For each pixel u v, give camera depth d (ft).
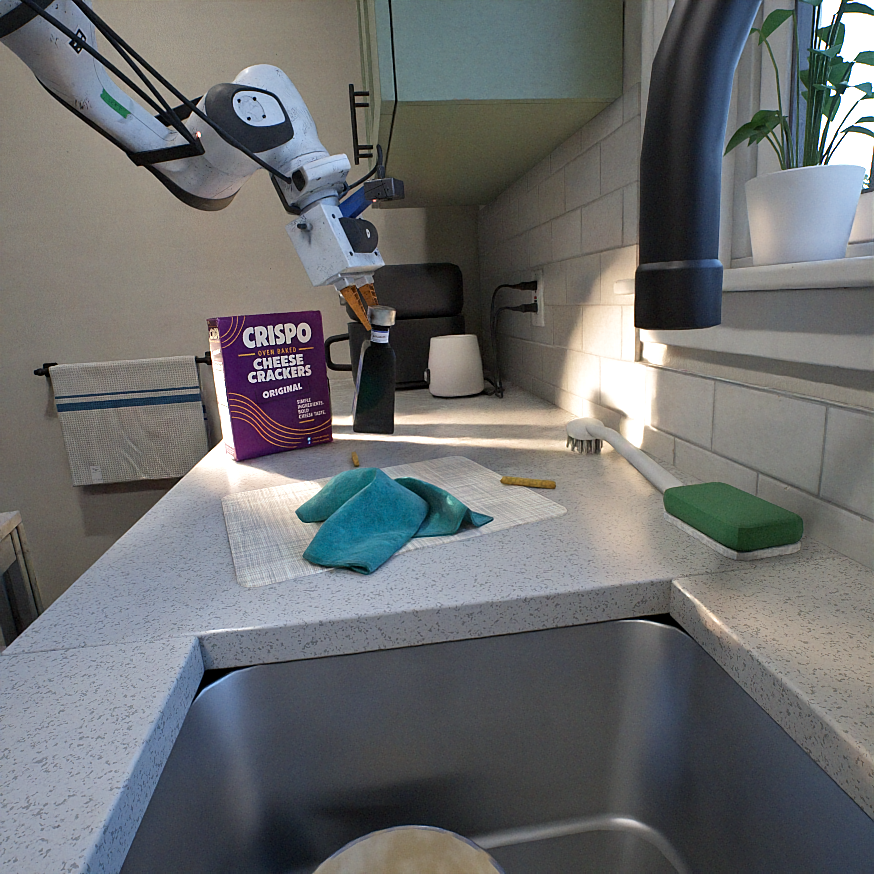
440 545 1.705
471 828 1.498
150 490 5.916
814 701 0.971
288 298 5.674
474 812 1.491
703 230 0.533
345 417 3.771
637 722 1.484
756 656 1.109
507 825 1.510
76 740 0.983
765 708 1.089
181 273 5.497
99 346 5.546
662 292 0.551
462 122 2.751
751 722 1.143
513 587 1.432
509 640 1.419
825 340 1.477
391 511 1.760
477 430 3.170
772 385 1.753
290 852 1.433
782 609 1.256
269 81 2.391
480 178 4.068
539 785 1.501
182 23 5.036
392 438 3.102
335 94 5.324
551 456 2.574
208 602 1.444
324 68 5.264
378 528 1.728
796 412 1.613
